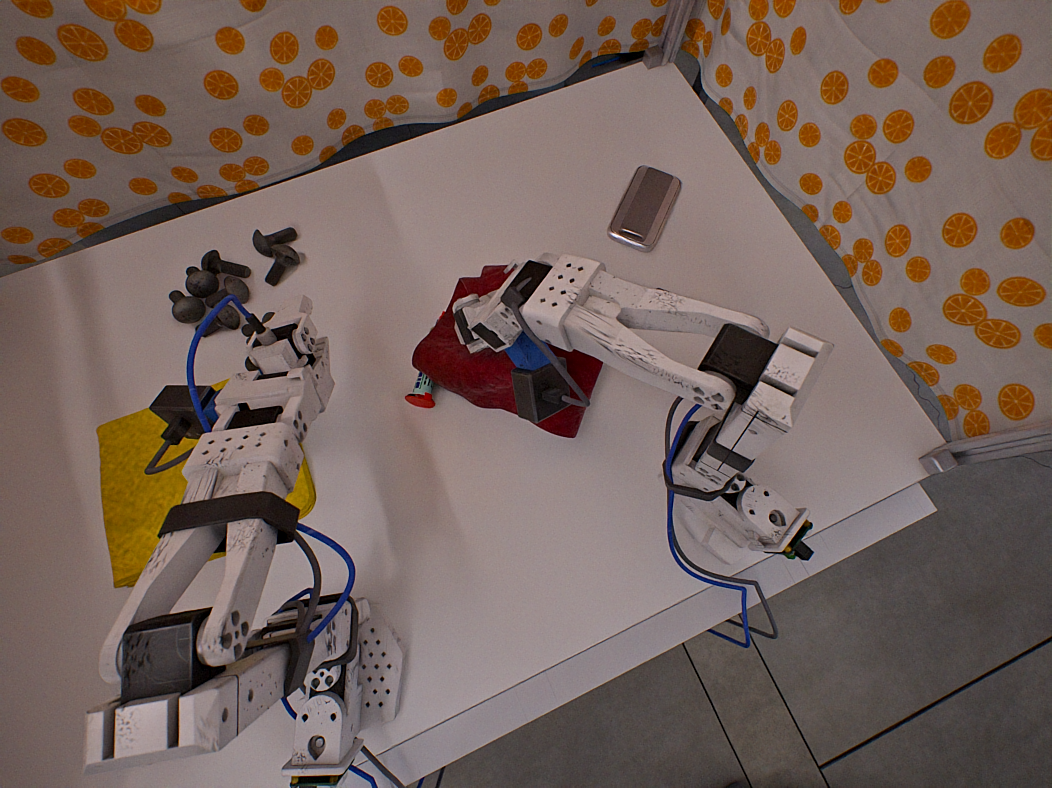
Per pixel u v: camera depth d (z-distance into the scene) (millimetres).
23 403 490
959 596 1149
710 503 443
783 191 570
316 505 462
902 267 473
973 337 438
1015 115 359
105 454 465
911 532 1193
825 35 451
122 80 425
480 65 565
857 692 1087
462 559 448
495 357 451
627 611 436
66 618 431
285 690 243
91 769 184
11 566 443
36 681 416
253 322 339
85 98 433
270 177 566
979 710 1078
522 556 449
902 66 409
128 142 481
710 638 1118
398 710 409
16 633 427
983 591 1153
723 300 531
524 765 1041
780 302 531
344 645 331
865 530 461
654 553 451
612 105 613
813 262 546
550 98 616
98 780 395
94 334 513
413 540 453
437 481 469
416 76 542
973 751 1054
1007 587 1156
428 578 443
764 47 526
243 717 207
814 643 1116
